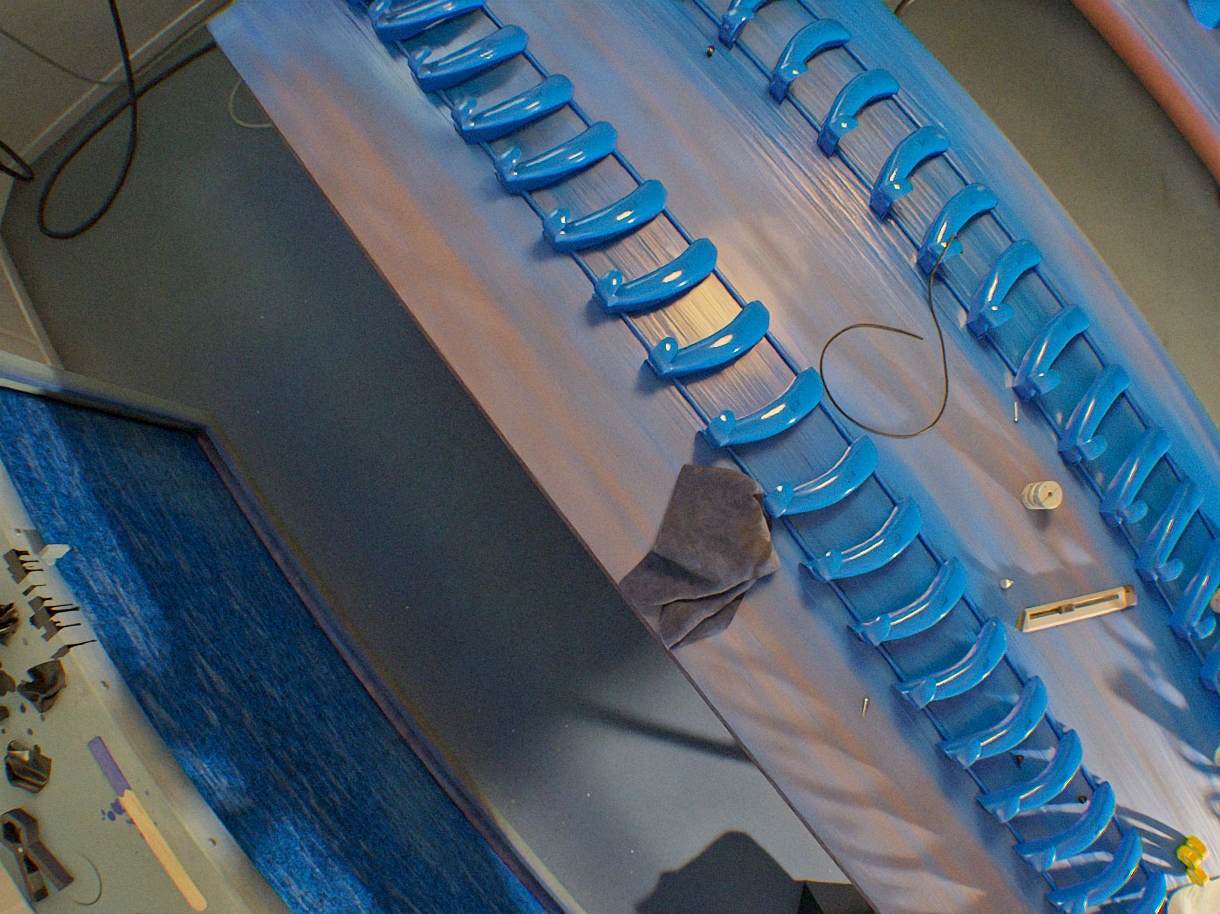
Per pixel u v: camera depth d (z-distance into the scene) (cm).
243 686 116.5
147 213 174.8
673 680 164.7
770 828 161.5
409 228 95.7
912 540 89.1
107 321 172.1
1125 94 178.9
